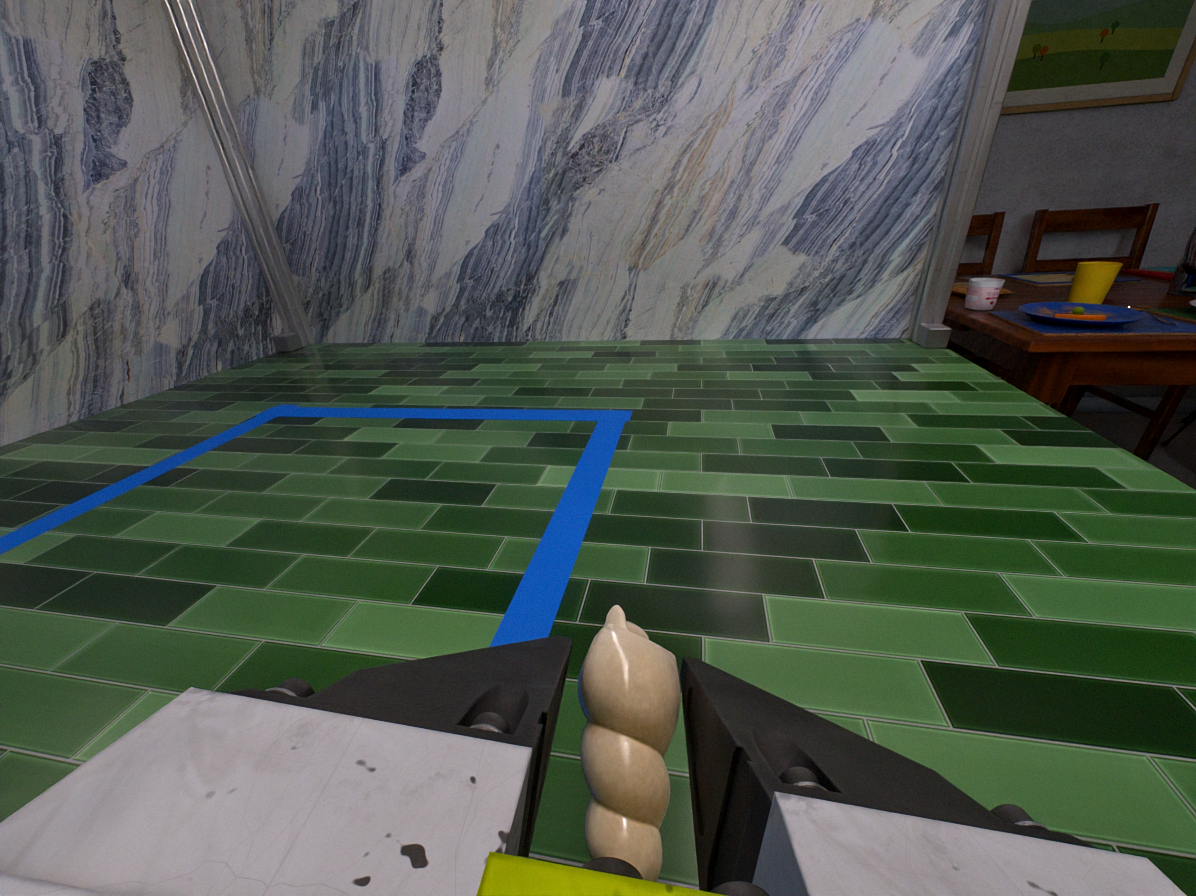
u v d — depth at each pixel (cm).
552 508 32.6
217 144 68.4
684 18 54.9
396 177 68.9
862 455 36.9
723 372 57.2
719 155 60.5
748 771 6.2
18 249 49.2
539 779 7.4
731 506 31.7
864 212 60.6
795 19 53.2
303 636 23.5
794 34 53.8
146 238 60.6
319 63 63.7
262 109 67.8
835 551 27.1
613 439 42.0
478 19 58.4
